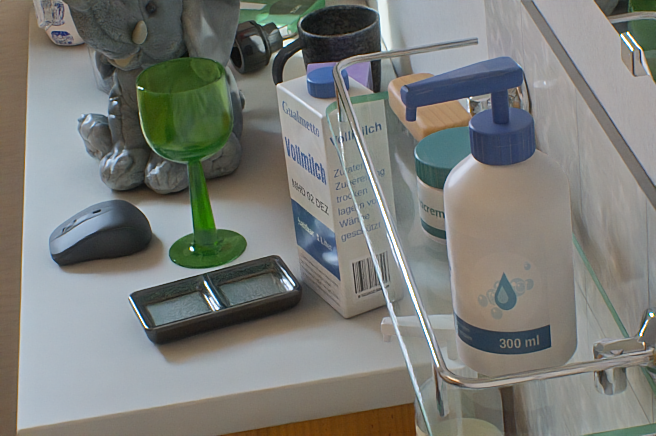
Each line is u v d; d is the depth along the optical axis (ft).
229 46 6.164
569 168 3.856
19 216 8.308
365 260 5.239
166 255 5.754
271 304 5.316
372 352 5.124
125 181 6.118
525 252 3.128
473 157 3.148
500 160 3.108
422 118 3.989
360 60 4.315
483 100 4.210
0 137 8.124
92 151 6.323
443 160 3.651
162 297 5.436
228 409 5.029
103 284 5.635
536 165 3.131
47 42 7.457
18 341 8.594
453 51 5.384
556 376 3.062
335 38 6.402
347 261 5.212
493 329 3.207
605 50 3.482
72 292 5.612
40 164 6.443
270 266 5.515
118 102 6.142
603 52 3.501
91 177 6.307
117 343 5.317
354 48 6.431
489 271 3.153
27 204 6.177
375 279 5.282
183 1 6.009
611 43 3.426
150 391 5.072
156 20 5.895
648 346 3.223
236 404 5.025
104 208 5.799
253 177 6.170
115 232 5.722
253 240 5.779
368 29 6.433
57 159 6.464
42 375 5.207
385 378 5.051
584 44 3.652
